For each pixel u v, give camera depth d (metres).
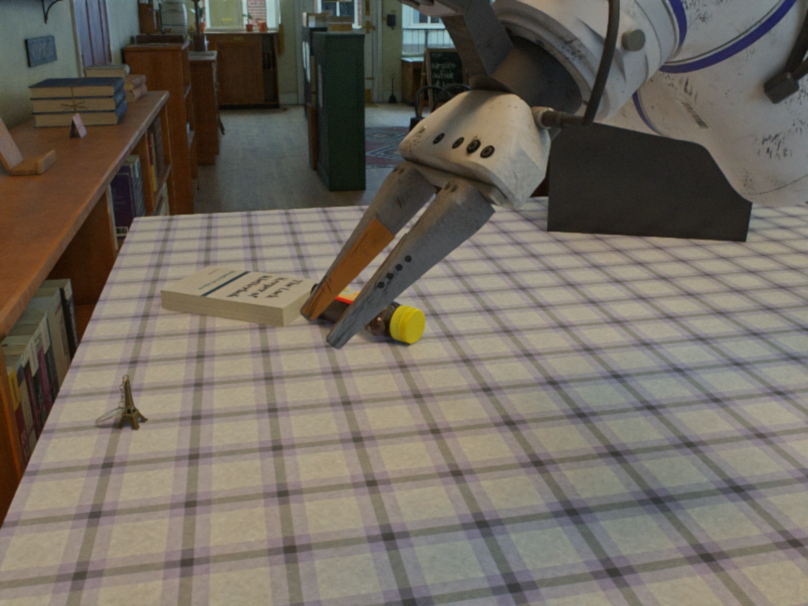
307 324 0.963
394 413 0.750
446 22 0.427
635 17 0.406
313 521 0.590
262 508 0.606
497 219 1.447
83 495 0.621
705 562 0.544
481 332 0.938
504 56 0.424
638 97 0.555
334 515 0.598
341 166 5.756
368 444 0.696
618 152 1.295
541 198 1.609
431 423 0.731
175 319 0.979
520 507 0.607
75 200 1.312
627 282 1.111
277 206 5.362
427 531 0.579
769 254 1.239
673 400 0.773
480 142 0.400
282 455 0.679
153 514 0.598
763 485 0.633
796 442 0.696
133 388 0.799
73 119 1.950
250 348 0.895
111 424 0.729
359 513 0.600
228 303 0.973
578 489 0.629
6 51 2.227
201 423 0.731
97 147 1.830
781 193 0.520
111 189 2.103
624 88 0.425
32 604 0.505
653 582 0.526
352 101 5.618
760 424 0.727
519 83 0.417
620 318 0.980
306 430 0.719
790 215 1.478
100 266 1.656
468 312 1.001
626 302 1.034
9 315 0.835
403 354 0.879
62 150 1.793
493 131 0.400
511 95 0.416
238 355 0.876
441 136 0.438
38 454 0.679
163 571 0.537
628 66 0.413
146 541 0.567
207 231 1.371
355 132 5.695
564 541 0.567
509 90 0.418
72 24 3.211
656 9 0.409
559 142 1.309
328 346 0.900
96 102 2.171
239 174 6.422
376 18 11.099
